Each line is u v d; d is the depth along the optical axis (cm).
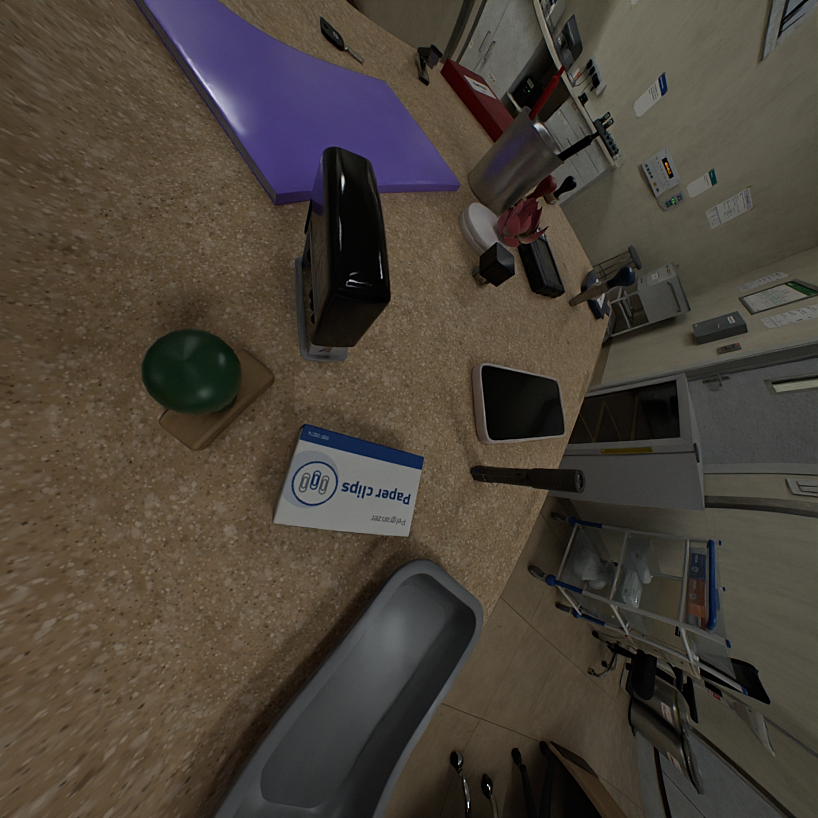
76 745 6.6
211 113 12.2
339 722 10.7
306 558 12.2
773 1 133.5
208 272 11.5
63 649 6.6
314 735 9.9
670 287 198.3
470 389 21.4
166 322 10.2
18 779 6.3
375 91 20.4
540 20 150.7
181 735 7.7
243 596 10.2
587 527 165.2
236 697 8.8
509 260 22.3
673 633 113.6
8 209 7.5
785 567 83.6
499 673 111.9
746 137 153.6
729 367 141.2
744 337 143.1
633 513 128.1
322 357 14.4
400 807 71.6
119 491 8.2
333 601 12.5
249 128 12.6
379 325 17.2
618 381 210.6
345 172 8.0
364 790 10.0
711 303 199.9
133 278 9.4
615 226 250.4
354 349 15.8
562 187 41.9
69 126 8.7
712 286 219.6
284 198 14.0
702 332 169.7
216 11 12.5
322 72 16.8
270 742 7.8
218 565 9.9
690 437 74.5
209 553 9.8
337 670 11.5
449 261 22.9
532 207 23.7
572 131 186.2
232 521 10.6
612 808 115.5
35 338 7.3
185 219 11.0
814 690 120.2
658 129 174.3
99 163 9.0
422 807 76.0
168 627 8.2
